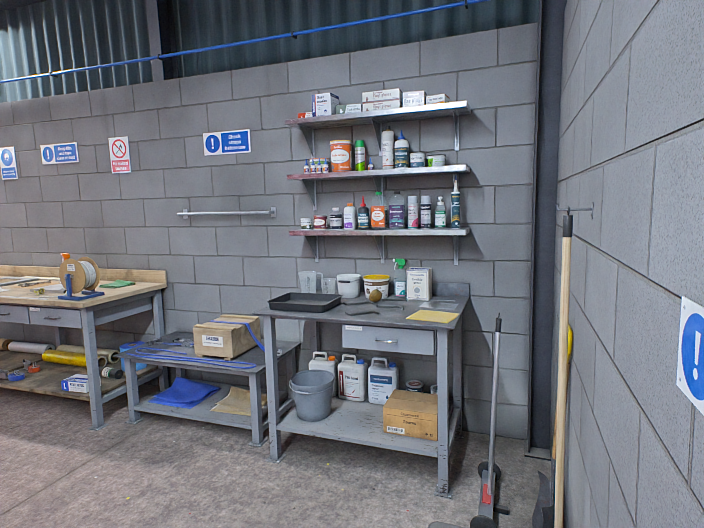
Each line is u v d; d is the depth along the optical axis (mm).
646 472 738
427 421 2369
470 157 2655
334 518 2126
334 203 2995
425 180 2764
